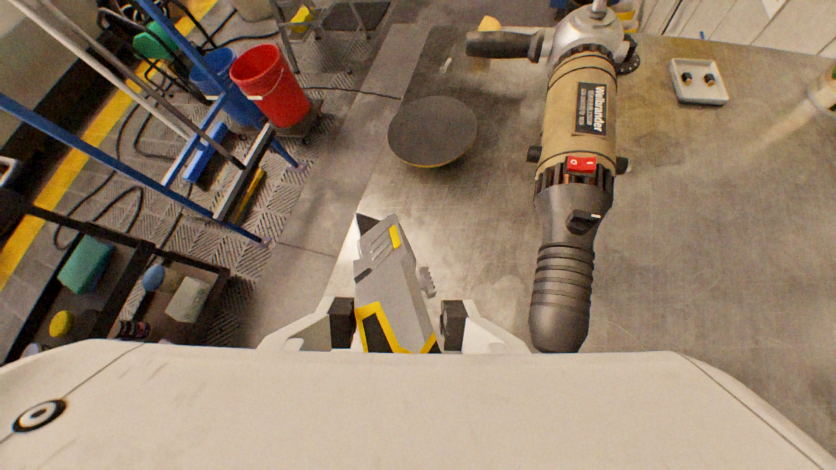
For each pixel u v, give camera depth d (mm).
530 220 302
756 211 260
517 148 339
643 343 239
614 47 287
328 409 54
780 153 276
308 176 1568
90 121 2359
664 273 257
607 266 269
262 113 1624
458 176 339
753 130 292
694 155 295
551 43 322
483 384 63
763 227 253
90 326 836
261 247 1438
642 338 240
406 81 1720
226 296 1372
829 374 198
